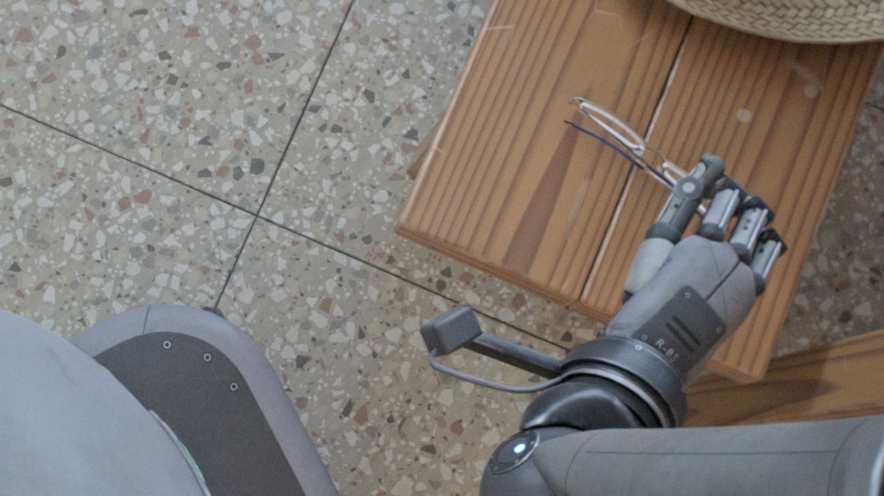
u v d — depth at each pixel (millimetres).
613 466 484
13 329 237
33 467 219
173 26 1329
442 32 1330
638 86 850
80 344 1026
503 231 832
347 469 1252
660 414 560
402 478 1251
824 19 846
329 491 1009
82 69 1320
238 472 1006
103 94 1316
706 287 588
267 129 1311
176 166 1304
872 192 1305
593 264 833
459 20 1333
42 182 1300
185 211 1295
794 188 839
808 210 836
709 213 610
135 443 244
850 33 829
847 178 1307
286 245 1290
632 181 839
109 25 1329
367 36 1329
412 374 1269
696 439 458
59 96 1315
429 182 838
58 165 1303
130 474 235
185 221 1293
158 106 1314
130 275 1283
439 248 847
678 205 614
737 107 848
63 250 1287
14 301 1278
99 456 231
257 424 1012
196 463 1007
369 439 1257
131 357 1021
